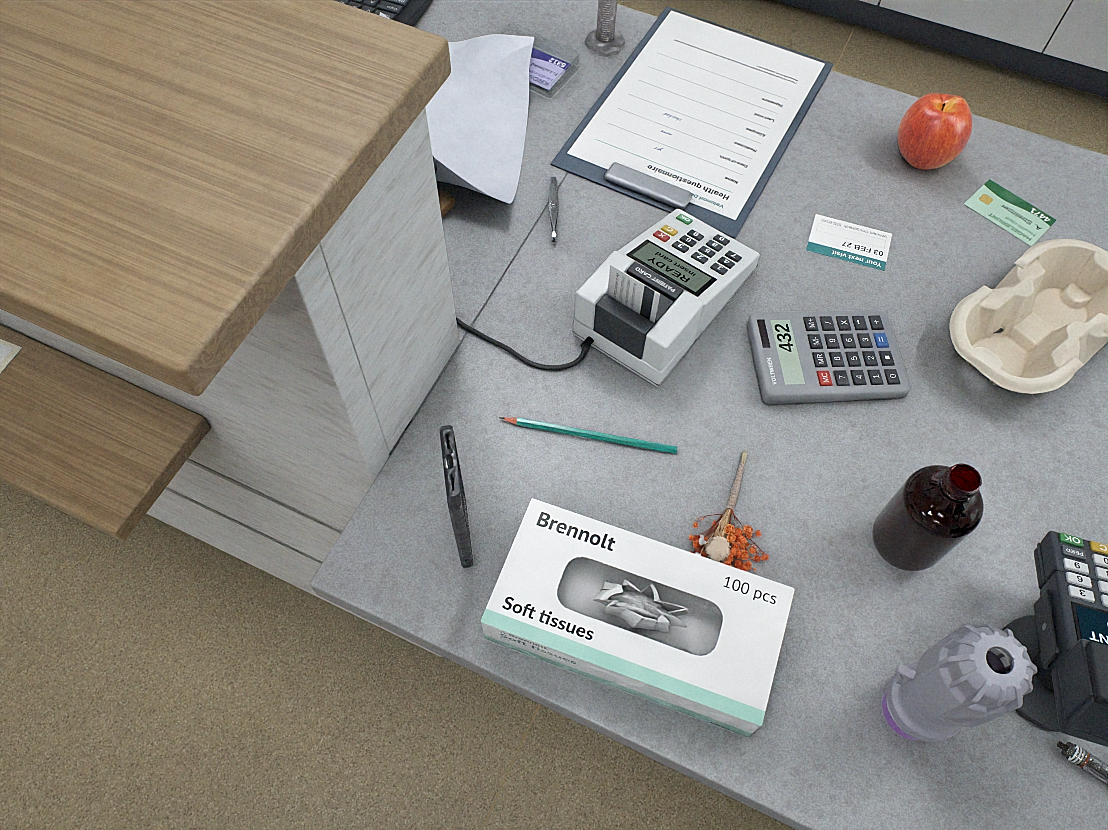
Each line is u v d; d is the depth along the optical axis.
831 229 0.981
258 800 1.370
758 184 1.009
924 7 2.118
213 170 0.527
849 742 0.717
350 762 1.399
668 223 0.932
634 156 1.027
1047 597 0.690
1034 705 0.726
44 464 0.862
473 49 1.095
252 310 0.498
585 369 0.888
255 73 0.569
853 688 0.738
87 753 1.401
